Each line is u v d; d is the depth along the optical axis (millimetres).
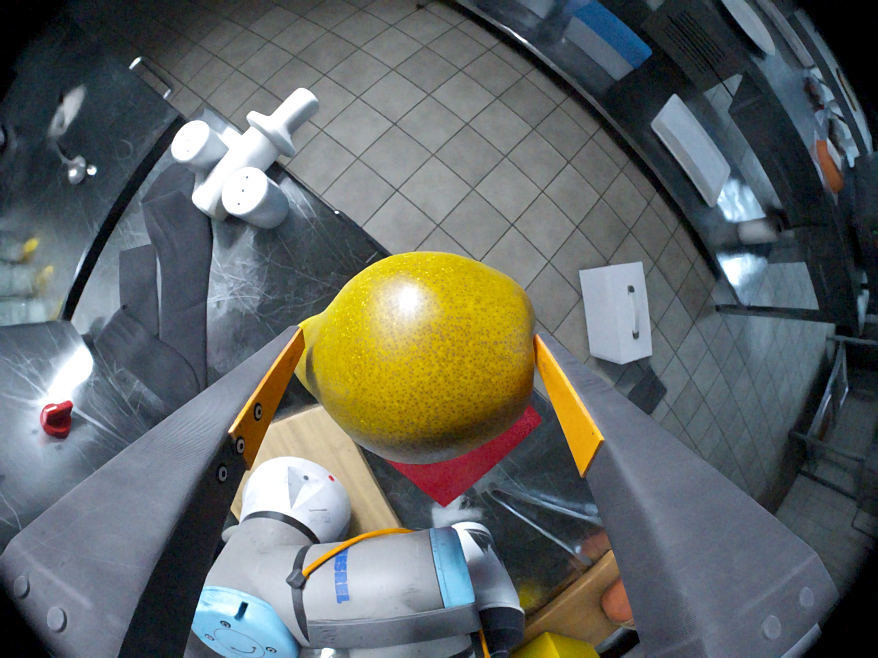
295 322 342
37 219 277
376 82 1100
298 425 337
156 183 304
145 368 325
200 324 329
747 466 1512
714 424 1416
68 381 225
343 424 103
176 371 328
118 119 284
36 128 248
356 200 1145
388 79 1103
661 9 867
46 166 267
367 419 94
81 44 237
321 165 1119
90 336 310
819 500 1301
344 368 95
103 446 221
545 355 101
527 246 1218
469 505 381
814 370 1555
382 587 172
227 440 61
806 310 783
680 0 741
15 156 244
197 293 325
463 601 165
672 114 1008
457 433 94
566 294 1250
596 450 66
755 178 1317
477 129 1157
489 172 1178
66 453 173
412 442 94
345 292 107
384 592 170
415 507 375
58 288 297
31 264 283
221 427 62
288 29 1025
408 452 97
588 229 1235
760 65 371
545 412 378
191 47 972
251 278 333
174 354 326
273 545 217
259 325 339
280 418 350
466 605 163
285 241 333
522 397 98
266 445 335
